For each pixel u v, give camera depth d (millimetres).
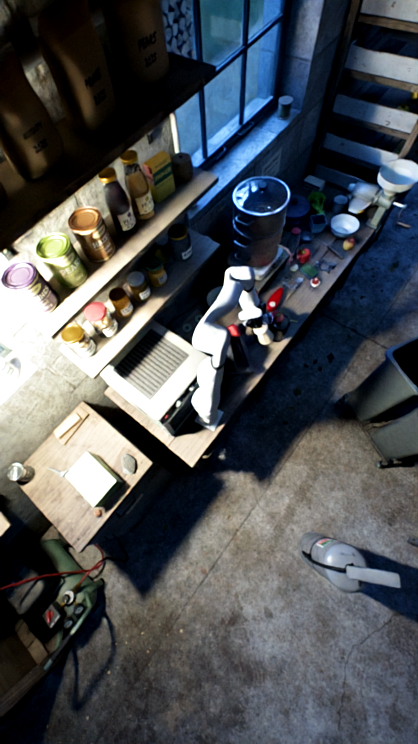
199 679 1800
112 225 1051
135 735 1740
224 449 2298
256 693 1753
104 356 1218
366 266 2811
